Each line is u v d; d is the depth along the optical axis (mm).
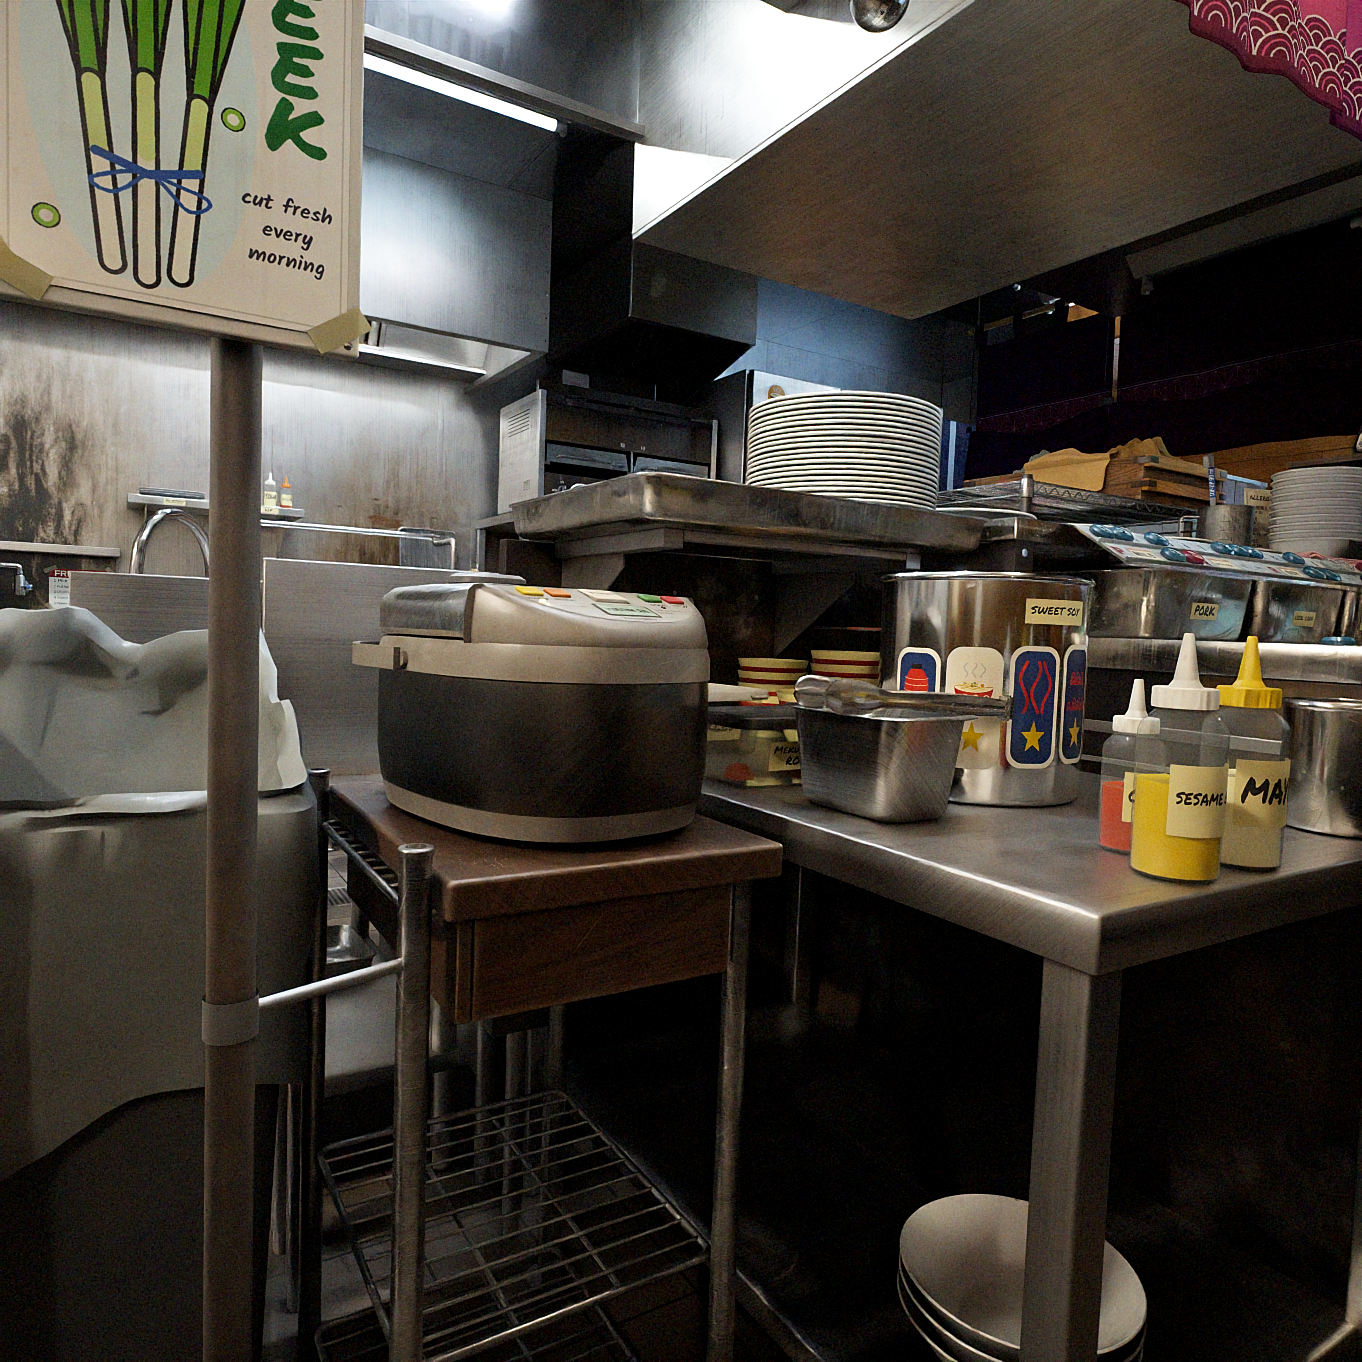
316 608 1275
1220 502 2557
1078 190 1962
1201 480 2538
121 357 3522
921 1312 814
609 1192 1455
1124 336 3379
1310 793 873
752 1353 1142
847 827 825
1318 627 1563
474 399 4249
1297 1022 1023
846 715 849
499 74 2047
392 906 855
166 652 1046
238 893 576
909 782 835
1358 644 1652
